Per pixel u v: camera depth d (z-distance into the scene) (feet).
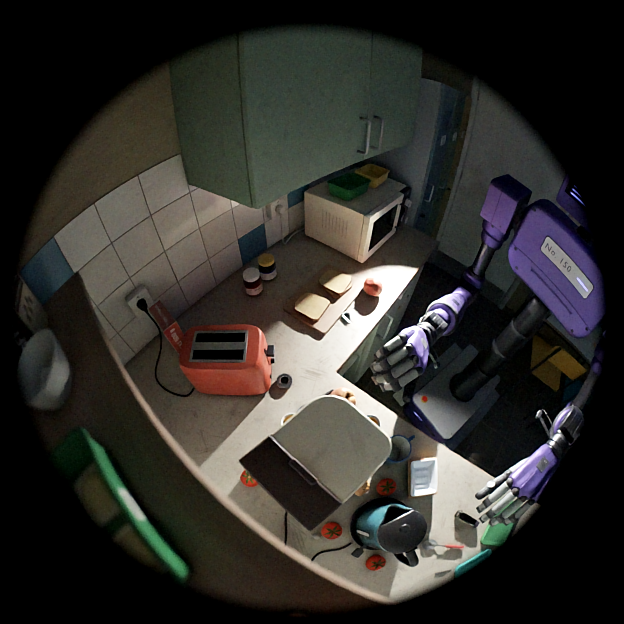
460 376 4.645
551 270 2.090
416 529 1.365
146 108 1.465
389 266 3.962
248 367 2.321
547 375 4.295
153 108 1.521
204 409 2.670
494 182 2.257
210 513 0.523
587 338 3.745
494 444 4.866
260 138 1.561
